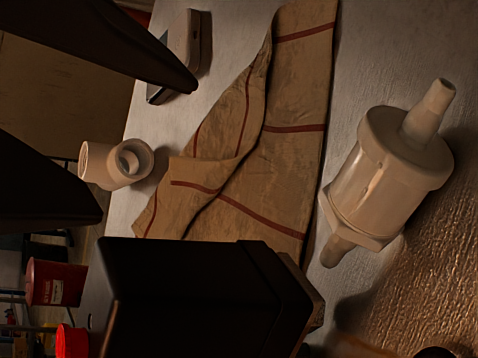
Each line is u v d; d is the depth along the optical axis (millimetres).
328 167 318
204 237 444
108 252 245
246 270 267
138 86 646
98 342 233
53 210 114
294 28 362
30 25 78
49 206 114
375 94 289
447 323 229
